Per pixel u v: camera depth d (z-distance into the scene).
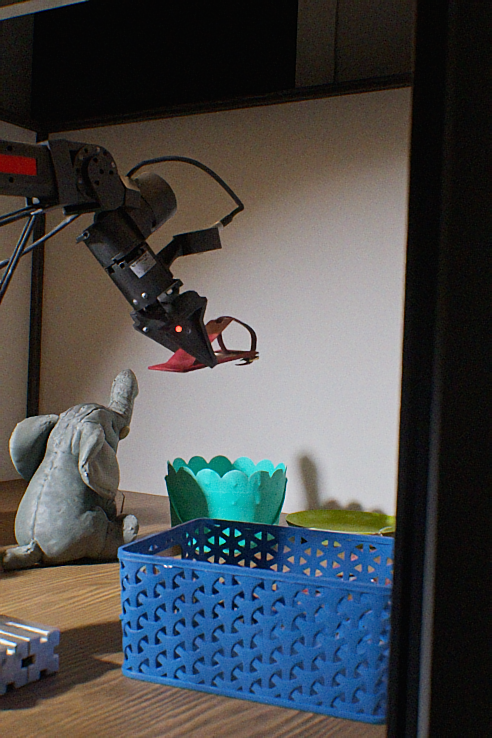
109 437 1.259
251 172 1.723
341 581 0.719
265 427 1.701
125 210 0.959
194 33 5.107
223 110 1.751
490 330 0.567
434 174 0.491
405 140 1.562
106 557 1.232
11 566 1.160
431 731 0.494
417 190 0.496
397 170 1.569
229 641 0.758
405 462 0.498
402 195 1.563
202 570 0.764
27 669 0.770
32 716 0.704
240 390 1.731
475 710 0.571
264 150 1.708
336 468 1.624
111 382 1.896
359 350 1.603
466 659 0.549
